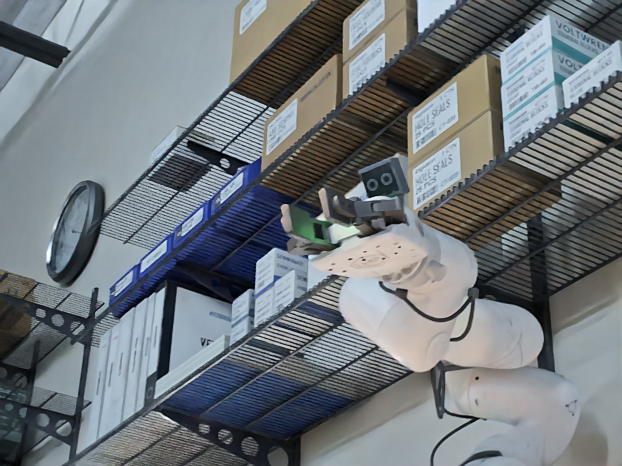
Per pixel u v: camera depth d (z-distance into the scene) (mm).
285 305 1994
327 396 2262
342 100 2104
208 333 2496
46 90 5125
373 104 2030
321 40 2353
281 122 2257
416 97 1979
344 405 2292
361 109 2043
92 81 4567
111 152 4092
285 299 2001
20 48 4691
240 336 2115
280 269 2087
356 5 2263
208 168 2734
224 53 3486
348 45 2103
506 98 1644
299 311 1978
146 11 4264
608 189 1655
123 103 4152
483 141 1655
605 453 1715
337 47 2369
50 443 3691
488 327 1476
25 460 3838
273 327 2031
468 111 1710
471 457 1592
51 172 4651
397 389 2205
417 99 1978
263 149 2290
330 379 2263
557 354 1867
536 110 1575
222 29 3562
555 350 1874
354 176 2209
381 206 1178
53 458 3626
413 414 2138
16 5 5374
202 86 3553
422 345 1340
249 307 2127
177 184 2793
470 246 1793
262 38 2422
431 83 1976
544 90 1575
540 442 1606
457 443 2007
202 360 2207
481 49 1892
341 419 2334
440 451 2039
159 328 2447
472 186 1658
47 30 5459
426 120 1796
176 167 2734
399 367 2222
